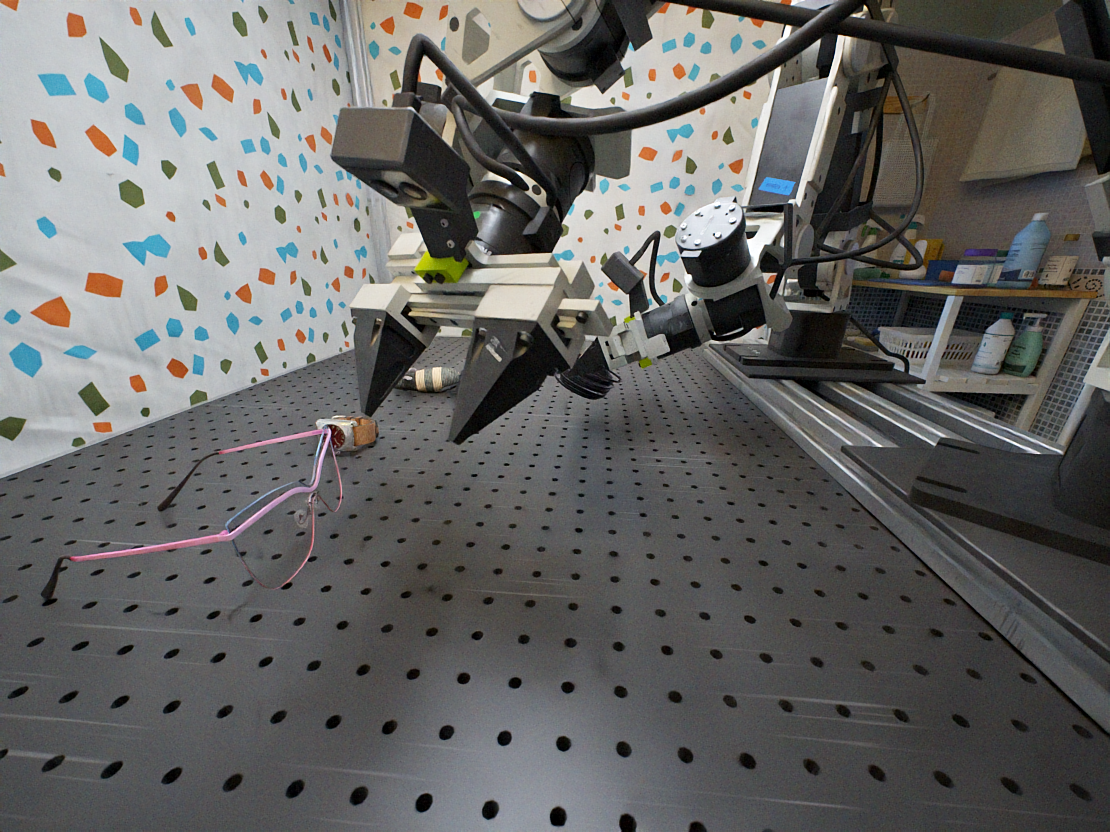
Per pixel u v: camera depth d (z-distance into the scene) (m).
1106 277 0.236
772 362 0.618
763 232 0.420
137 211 0.478
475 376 0.217
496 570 0.278
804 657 0.219
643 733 0.182
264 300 0.667
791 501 0.361
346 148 0.181
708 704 0.195
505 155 0.266
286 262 0.711
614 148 0.287
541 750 0.175
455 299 0.252
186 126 0.530
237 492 0.361
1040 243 1.277
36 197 0.392
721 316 0.450
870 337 0.680
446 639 0.226
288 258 0.715
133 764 0.168
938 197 1.914
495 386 0.211
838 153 0.510
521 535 0.311
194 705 0.191
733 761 0.173
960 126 1.813
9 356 0.379
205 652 0.216
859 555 0.296
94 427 0.446
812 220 0.560
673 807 0.158
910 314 2.054
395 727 0.188
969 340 1.553
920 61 1.741
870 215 0.552
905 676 0.209
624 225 0.951
